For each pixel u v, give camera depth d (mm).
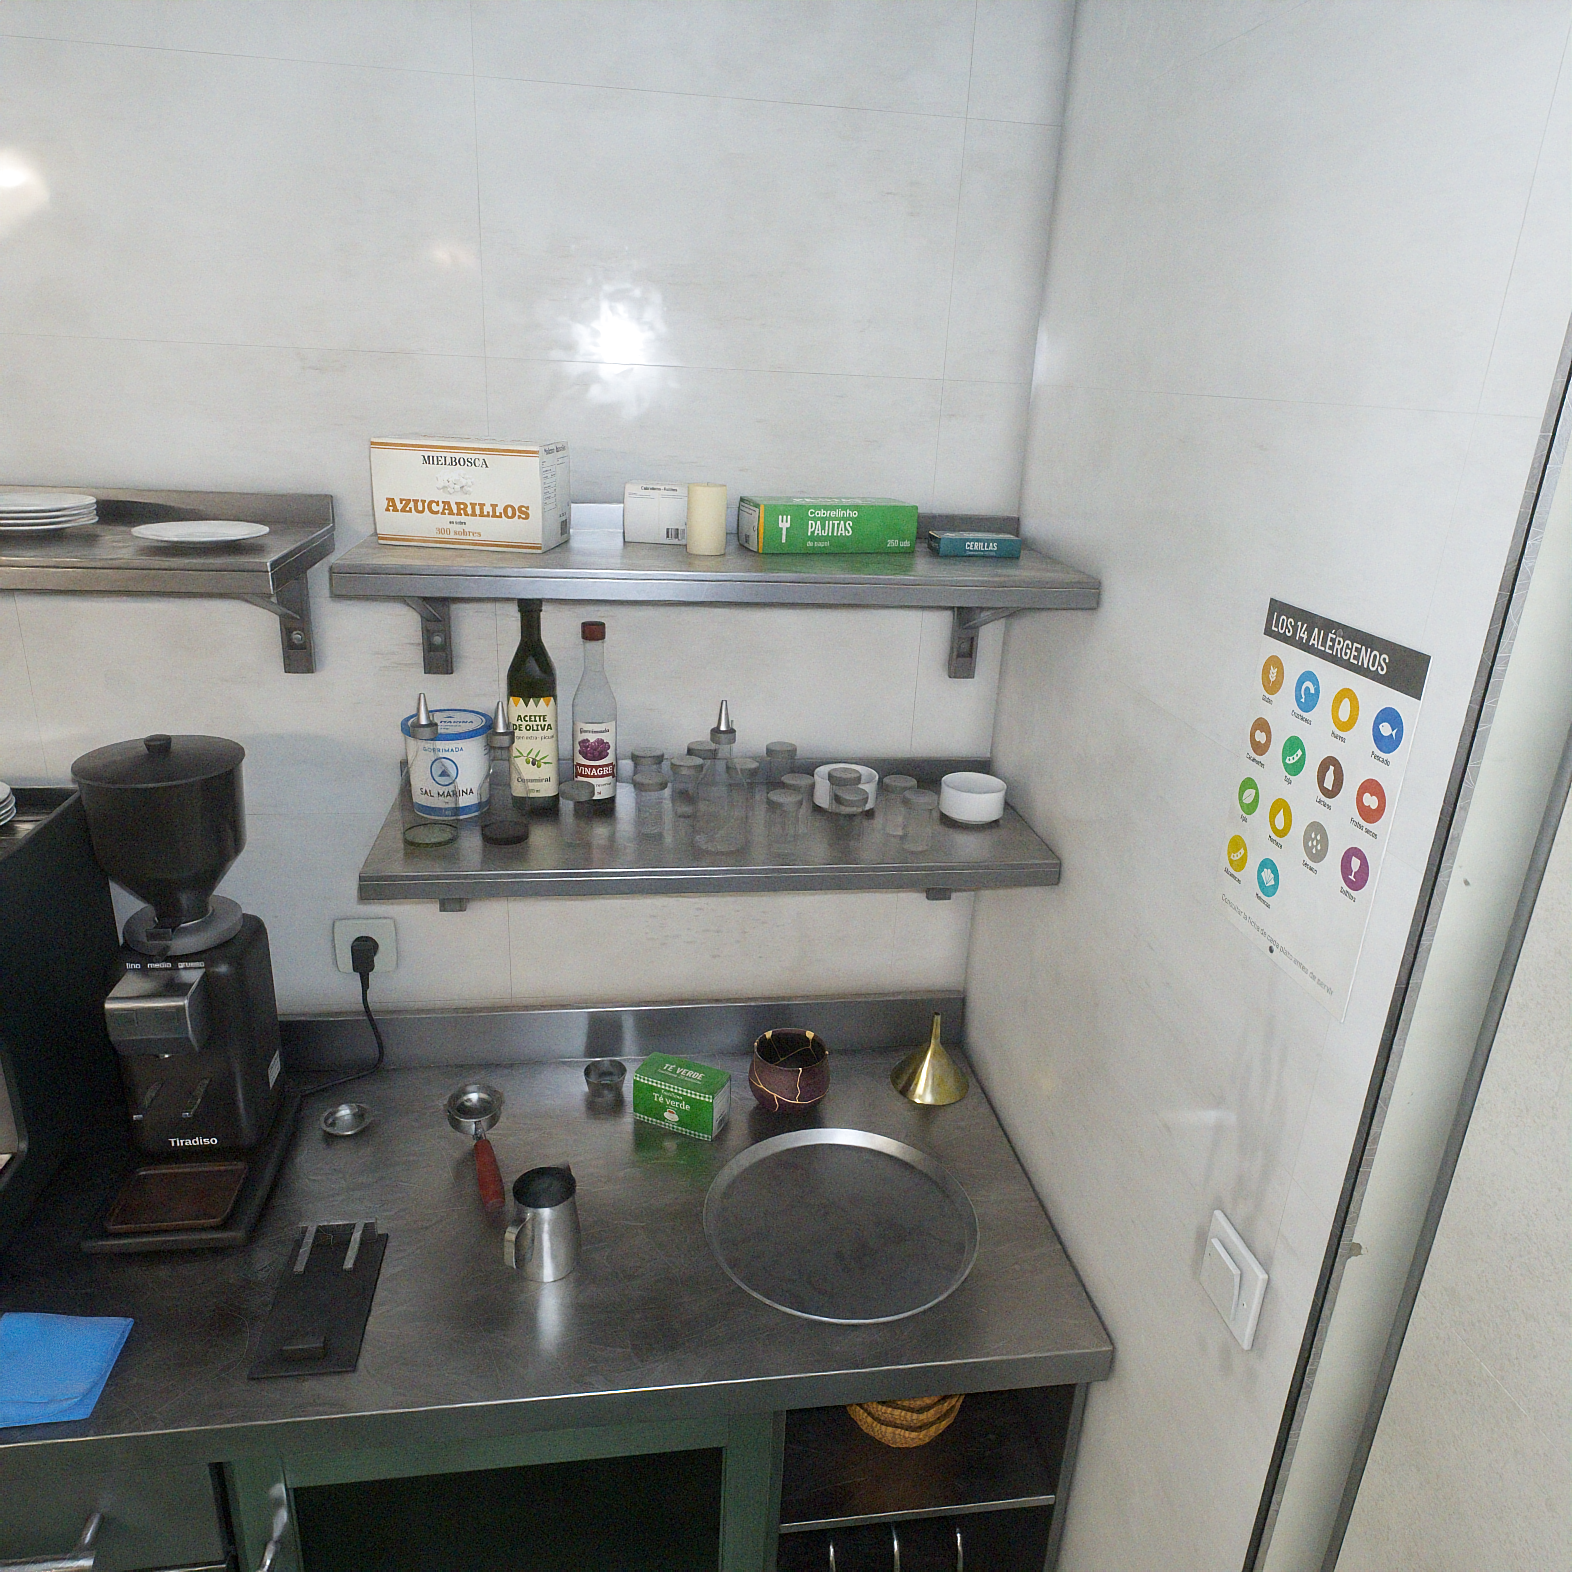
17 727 1517
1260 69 1007
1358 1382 969
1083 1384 1378
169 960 1385
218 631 1512
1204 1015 1113
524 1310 1316
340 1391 1203
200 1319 1283
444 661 1550
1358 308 878
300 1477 1219
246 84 1309
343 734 1584
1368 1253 918
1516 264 725
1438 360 794
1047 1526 1469
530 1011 1749
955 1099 1732
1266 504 1002
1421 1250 895
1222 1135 1081
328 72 1317
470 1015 1735
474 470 1292
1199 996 1122
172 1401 1182
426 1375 1227
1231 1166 1066
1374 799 861
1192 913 1135
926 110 1421
